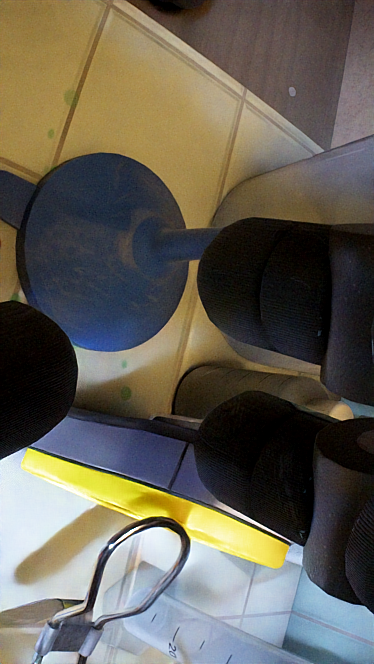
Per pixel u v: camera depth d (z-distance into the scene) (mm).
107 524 328
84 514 317
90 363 315
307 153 424
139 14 320
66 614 195
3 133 274
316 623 429
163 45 333
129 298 289
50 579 305
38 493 299
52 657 307
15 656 292
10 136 277
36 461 267
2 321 91
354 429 93
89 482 235
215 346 374
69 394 98
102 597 328
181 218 333
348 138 544
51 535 305
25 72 279
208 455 103
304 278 82
